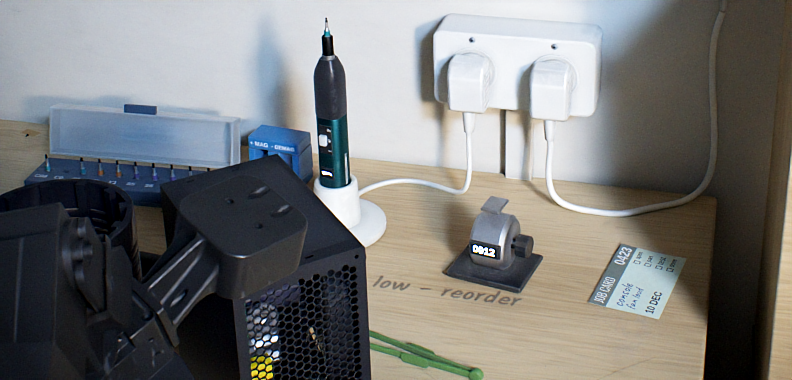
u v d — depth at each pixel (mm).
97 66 1195
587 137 1082
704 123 1048
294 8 1112
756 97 1026
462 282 947
